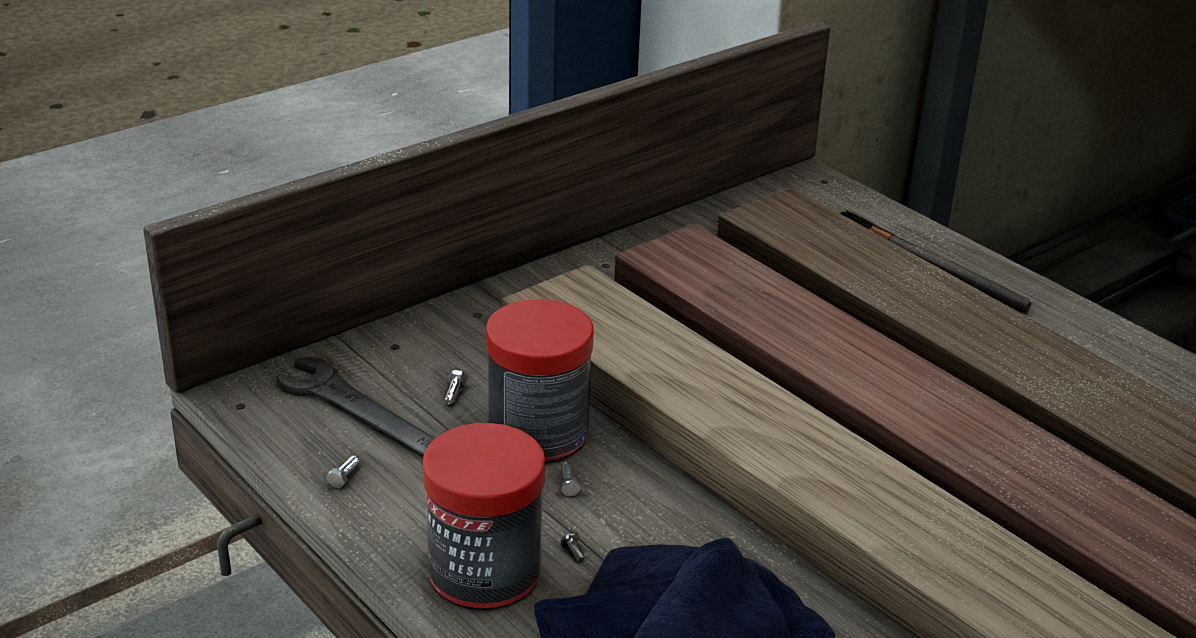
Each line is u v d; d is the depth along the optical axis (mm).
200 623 1775
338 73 3087
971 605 950
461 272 1307
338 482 1083
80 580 1835
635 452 1133
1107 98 2199
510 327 1093
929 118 1863
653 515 1074
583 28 1936
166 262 1115
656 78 1356
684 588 915
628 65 2015
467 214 1282
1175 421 1120
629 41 1997
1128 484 1056
